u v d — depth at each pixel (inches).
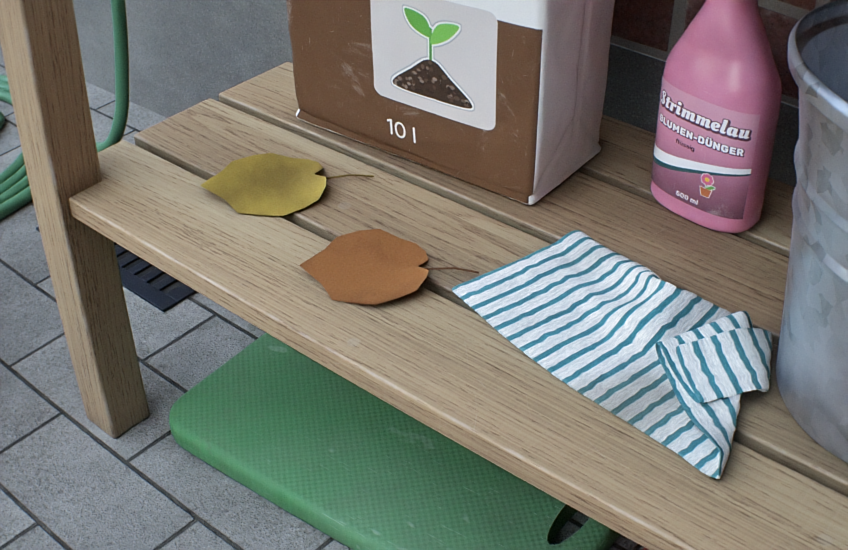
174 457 37.97
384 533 33.75
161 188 33.17
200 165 34.26
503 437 24.38
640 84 37.61
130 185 33.36
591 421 24.74
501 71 30.03
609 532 33.72
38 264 47.64
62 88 31.01
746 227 30.65
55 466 37.50
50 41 29.99
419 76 31.89
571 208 31.99
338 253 29.83
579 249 29.78
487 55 30.01
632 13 36.47
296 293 28.77
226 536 35.03
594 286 28.61
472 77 30.72
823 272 21.72
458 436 25.04
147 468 37.51
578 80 31.32
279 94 38.20
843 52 23.71
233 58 52.33
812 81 19.74
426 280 29.36
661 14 35.72
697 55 28.76
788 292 24.06
